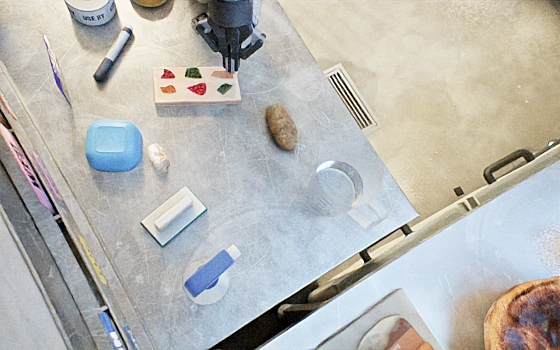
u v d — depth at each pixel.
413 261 1.004
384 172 1.029
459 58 2.211
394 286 0.984
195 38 1.055
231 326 0.901
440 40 2.224
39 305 0.428
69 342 0.442
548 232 1.063
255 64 1.058
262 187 0.983
